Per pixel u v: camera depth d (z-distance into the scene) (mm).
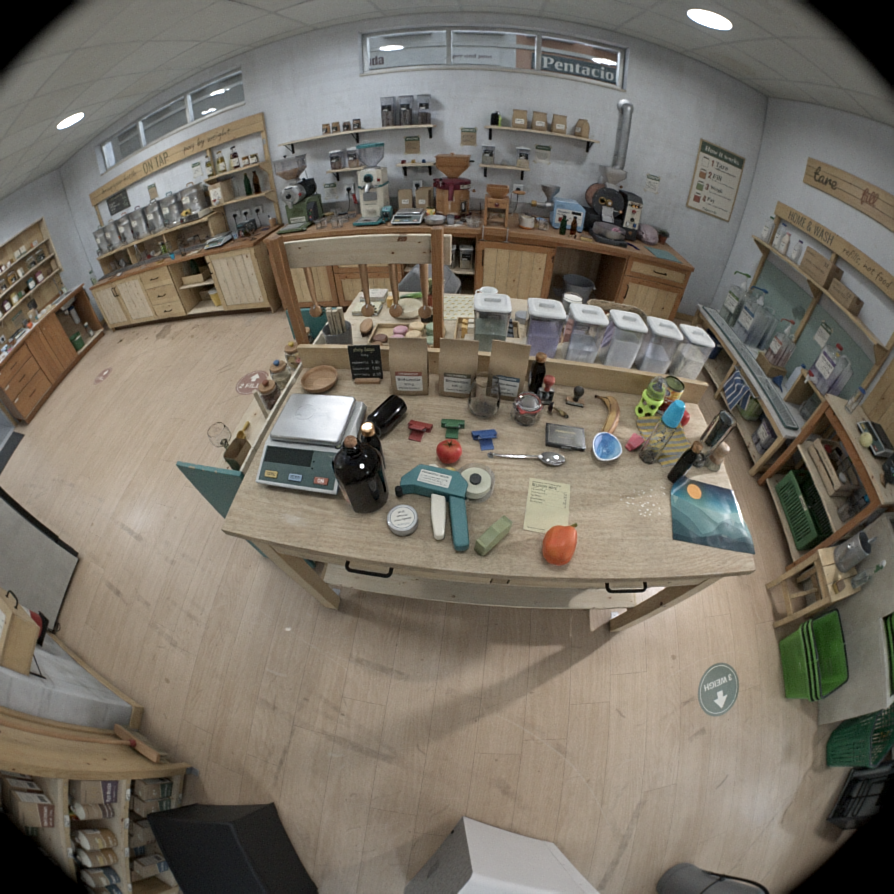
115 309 3121
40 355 2347
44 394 2515
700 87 1322
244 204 2766
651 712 1071
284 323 3047
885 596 626
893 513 754
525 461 903
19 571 911
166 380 2584
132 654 1154
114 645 1157
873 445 888
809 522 1305
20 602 861
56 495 1739
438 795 914
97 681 927
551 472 880
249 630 1354
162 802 585
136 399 2440
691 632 1290
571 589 1292
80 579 1357
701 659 1189
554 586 844
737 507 779
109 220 2491
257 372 2569
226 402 2354
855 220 838
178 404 2364
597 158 2183
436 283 937
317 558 887
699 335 979
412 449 931
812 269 1302
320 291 2893
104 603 1300
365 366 1074
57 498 1722
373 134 2257
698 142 1758
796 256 1575
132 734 758
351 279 2784
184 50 915
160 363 2775
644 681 1176
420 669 1289
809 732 693
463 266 2710
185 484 1877
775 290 1910
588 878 540
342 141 2307
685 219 2383
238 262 2727
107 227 2473
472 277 3309
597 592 1274
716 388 2463
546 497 832
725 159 1769
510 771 978
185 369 2669
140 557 1528
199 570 1525
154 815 441
